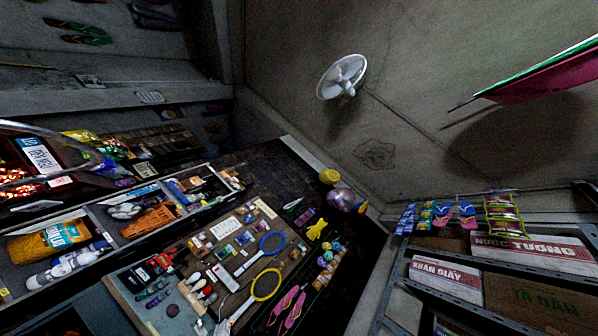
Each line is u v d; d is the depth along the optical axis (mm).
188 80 1851
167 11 1568
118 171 1069
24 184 472
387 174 1515
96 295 546
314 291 1106
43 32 1278
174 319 651
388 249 1495
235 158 1496
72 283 722
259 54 1609
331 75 935
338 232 1461
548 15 553
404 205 1590
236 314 841
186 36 1837
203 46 1900
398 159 1328
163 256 739
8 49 1242
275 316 921
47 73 1252
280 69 1551
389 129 1209
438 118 958
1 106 1117
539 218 823
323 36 1090
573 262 570
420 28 770
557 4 532
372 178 1691
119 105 1551
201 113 2541
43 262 636
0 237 592
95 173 867
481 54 701
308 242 1296
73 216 812
